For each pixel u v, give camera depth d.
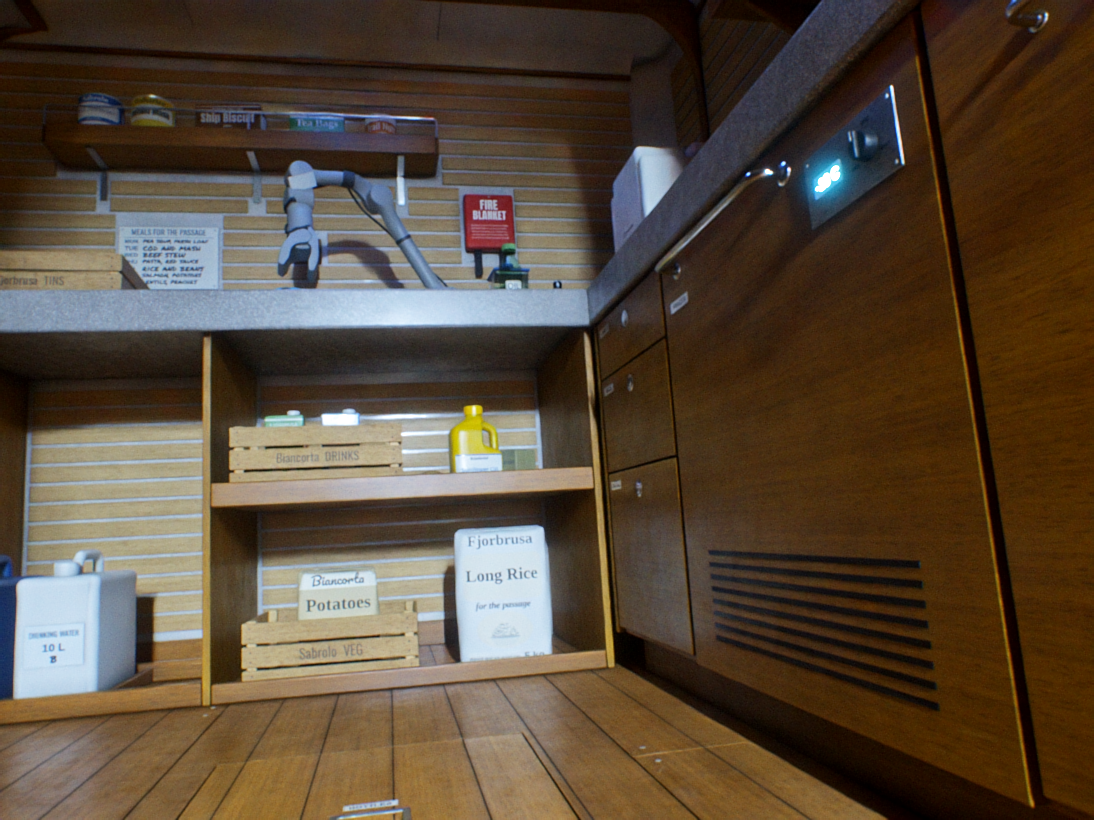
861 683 0.850
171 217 2.406
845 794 0.918
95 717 1.575
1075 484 0.578
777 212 1.004
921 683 0.753
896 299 0.775
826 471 0.910
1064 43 0.575
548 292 1.882
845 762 0.988
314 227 2.482
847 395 0.864
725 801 0.921
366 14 2.442
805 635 0.964
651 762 1.086
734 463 1.153
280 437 1.775
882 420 0.804
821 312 0.910
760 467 1.072
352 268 2.483
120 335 1.828
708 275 1.224
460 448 1.875
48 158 2.362
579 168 2.693
